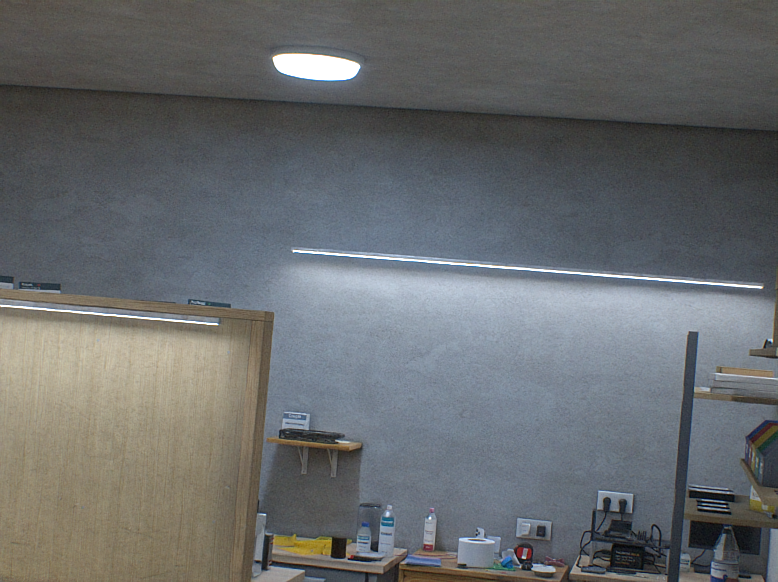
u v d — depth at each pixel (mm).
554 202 7111
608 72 5842
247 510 4593
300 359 7296
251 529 4649
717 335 6960
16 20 5826
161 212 7443
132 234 7465
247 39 5805
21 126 7587
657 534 6974
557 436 7069
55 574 4695
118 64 6670
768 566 6806
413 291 7212
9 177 7588
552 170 7118
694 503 4999
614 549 6724
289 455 7288
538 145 7134
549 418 7079
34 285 7543
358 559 6654
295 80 6688
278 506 7288
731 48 5194
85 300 4706
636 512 6994
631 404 7016
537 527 7020
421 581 6634
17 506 4725
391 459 7201
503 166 7159
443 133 7214
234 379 4619
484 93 6597
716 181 6985
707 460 6947
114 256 7477
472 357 7152
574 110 6854
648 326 7015
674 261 7005
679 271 7000
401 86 6601
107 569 4667
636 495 6997
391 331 7223
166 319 4518
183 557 4626
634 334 7025
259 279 7345
